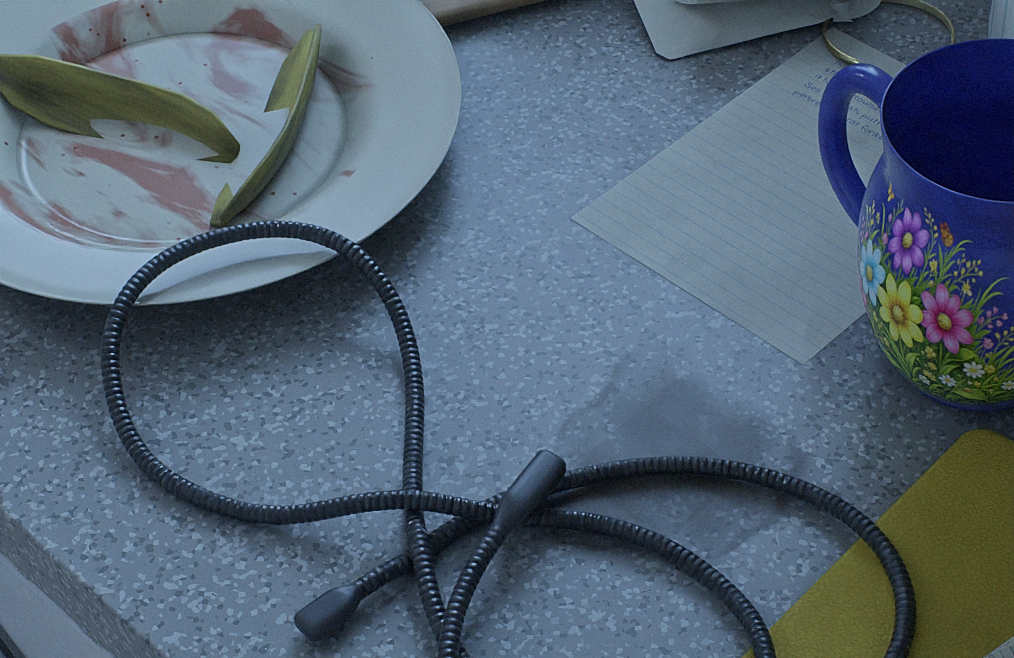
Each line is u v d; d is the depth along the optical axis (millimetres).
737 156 891
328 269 850
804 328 817
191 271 820
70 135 906
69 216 868
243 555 746
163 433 789
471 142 904
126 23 951
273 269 817
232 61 939
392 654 714
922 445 773
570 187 881
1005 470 759
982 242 704
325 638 719
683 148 896
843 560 732
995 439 770
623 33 955
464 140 905
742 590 728
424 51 913
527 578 735
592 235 859
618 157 894
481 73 937
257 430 789
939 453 770
